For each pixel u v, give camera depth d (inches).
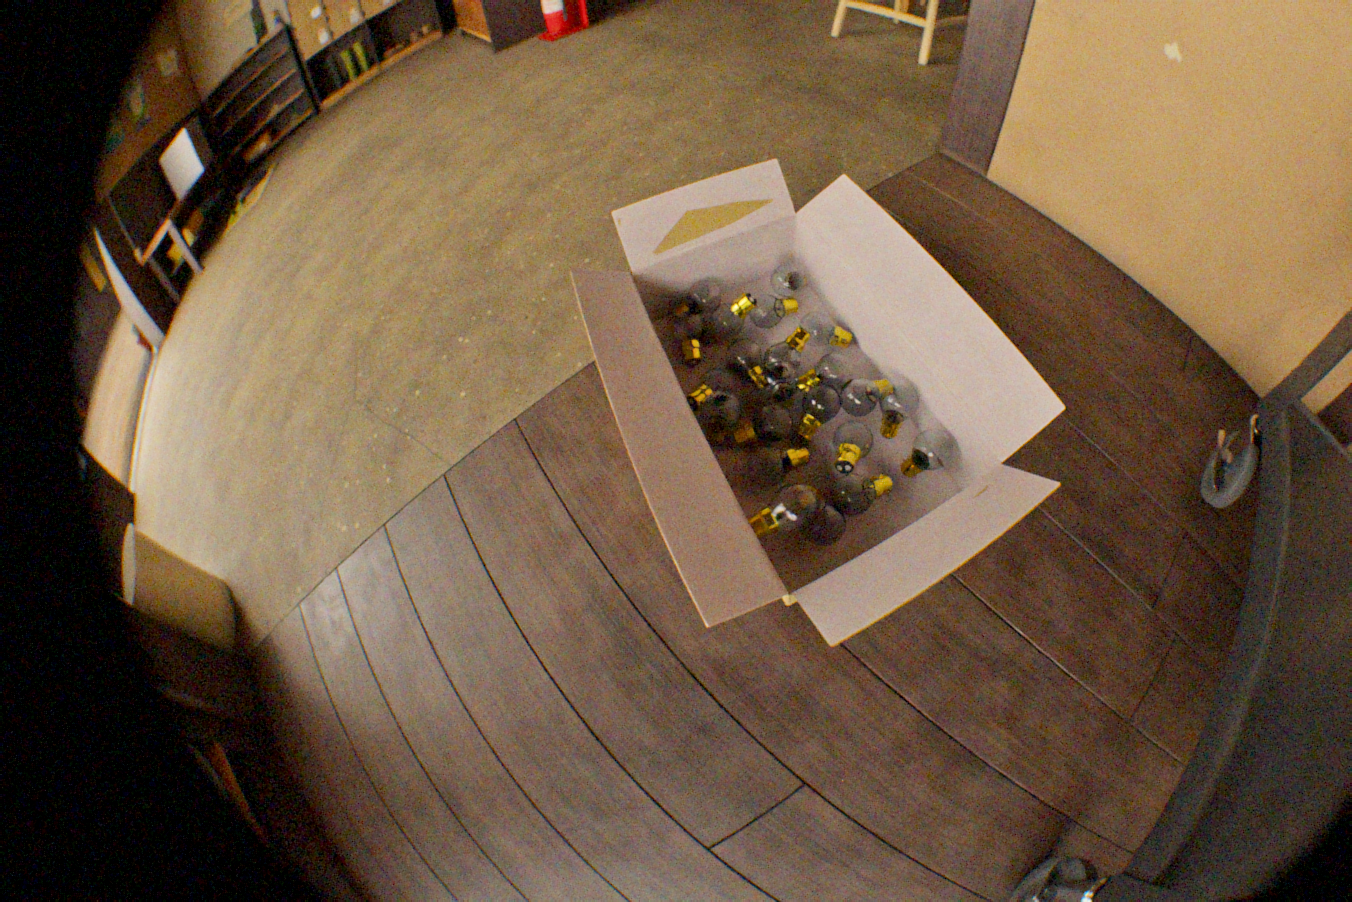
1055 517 19.27
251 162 58.67
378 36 79.22
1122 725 12.61
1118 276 29.17
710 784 12.53
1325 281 14.98
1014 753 12.84
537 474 20.09
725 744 13.68
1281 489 11.54
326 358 23.33
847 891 9.18
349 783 7.26
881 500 19.91
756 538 14.96
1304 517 10.47
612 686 14.77
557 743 12.79
